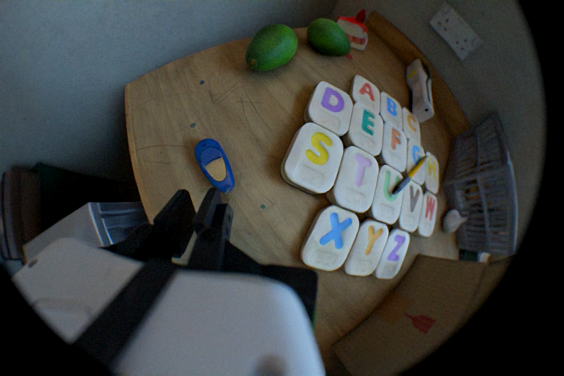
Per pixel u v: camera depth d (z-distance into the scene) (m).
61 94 0.201
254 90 0.218
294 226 0.146
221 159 0.161
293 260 0.128
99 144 0.441
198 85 0.215
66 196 0.313
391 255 0.116
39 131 0.183
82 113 0.295
